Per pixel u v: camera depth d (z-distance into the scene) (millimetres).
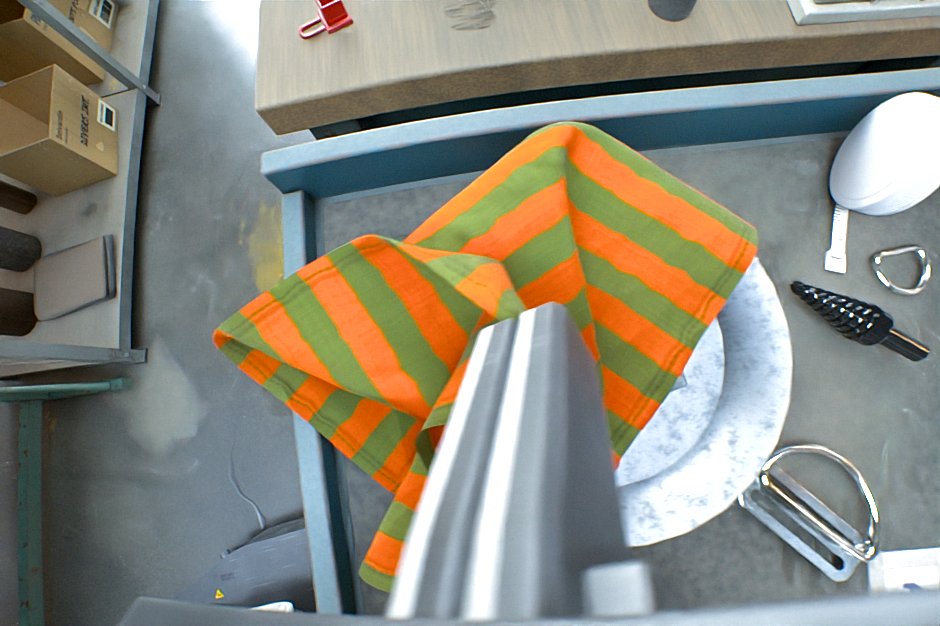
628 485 142
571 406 56
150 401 1105
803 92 150
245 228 1186
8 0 1151
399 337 134
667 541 149
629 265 147
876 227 167
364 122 305
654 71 253
